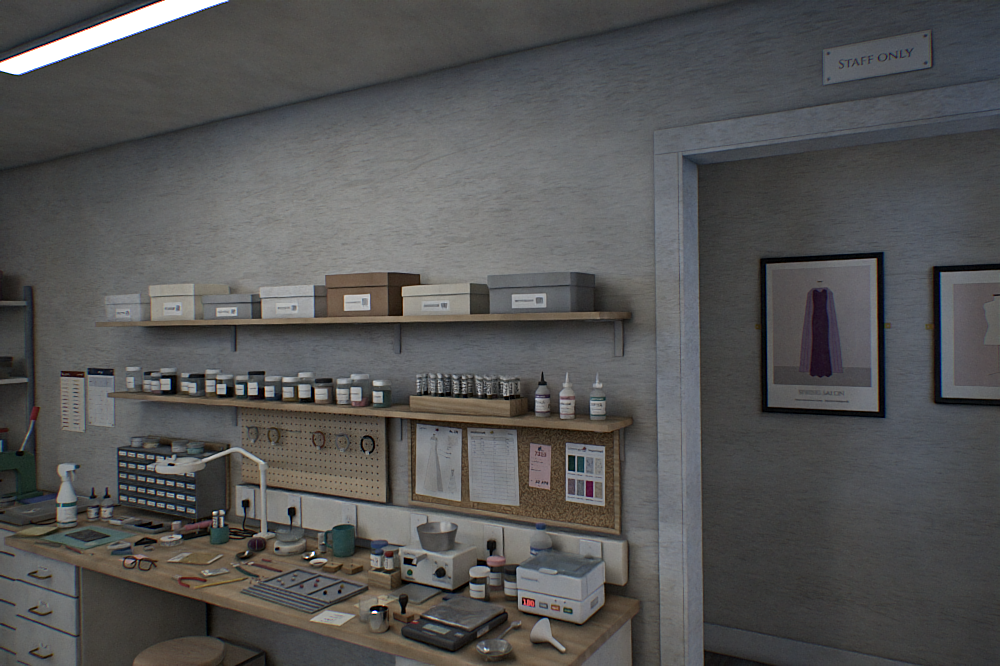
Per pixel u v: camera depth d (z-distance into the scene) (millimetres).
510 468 2390
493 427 2423
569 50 2281
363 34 2211
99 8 2006
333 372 2804
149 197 3377
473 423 2463
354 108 2735
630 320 2189
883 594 3148
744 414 3437
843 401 3210
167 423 3328
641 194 2167
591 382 2256
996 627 2942
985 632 2962
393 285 2413
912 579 3092
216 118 3084
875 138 1919
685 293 2103
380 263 2679
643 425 2172
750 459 3425
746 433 3433
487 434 2434
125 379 3488
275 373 2966
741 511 3449
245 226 3047
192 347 3232
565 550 2258
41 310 3861
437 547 2275
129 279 3463
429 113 2559
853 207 3191
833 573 3248
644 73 2158
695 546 2163
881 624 3153
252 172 3022
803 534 3310
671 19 2115
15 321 3997
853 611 3209
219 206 3129
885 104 1824
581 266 2269
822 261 3247
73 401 3711
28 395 3866
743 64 2013
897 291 3108
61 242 3756
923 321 3060
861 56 1860
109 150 3533
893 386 3120
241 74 2548
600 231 2235
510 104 2392
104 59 2388
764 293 3371
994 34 1720
